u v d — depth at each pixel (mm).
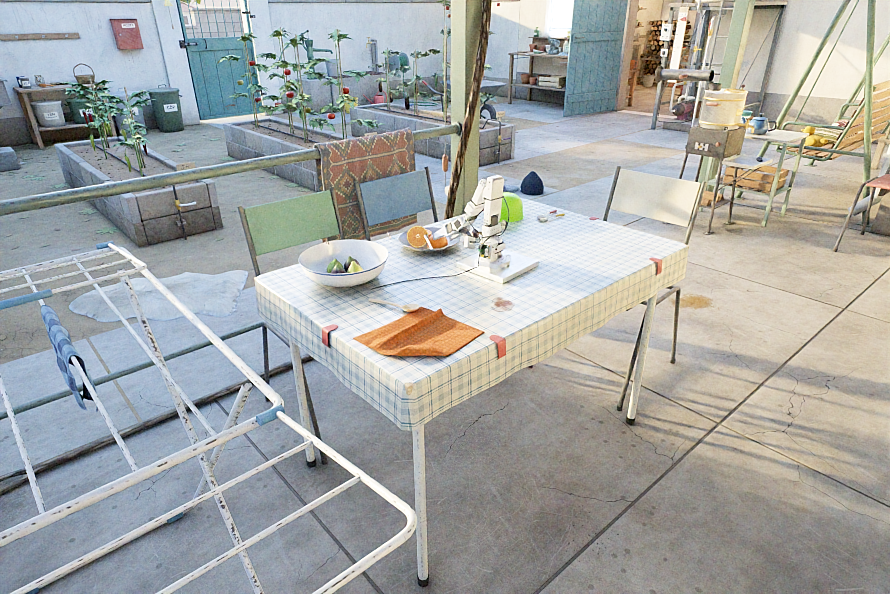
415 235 1867
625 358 2649
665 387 2444
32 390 2475
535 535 1768
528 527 1796
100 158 4961
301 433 801
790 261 3626
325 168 2280
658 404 2342
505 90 10393
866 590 1598
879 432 2180
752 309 3061
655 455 2077
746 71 7338
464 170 2768
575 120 8213
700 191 2283
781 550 1713
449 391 1298
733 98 3764
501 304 1535
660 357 2653
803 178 5335
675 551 1712
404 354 1299
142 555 1722
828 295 3199
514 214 2124
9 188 5313
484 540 1754
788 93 7065
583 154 6320
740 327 2892
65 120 7239
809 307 3074
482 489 1938
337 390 2450
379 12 9586
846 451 2089
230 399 2403
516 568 1666
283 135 5811
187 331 2914
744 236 4026
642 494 1916
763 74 7205
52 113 6819
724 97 3773
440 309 1476
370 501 1897
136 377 2553
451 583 1625
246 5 8124
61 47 6973
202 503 1899
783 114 4365
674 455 2077
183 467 2050
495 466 2035
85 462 2080
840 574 1642
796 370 2551
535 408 2326
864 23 6329
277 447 2136
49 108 6781
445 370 1267
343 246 1775
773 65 7094
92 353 2737
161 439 2185
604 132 7403
